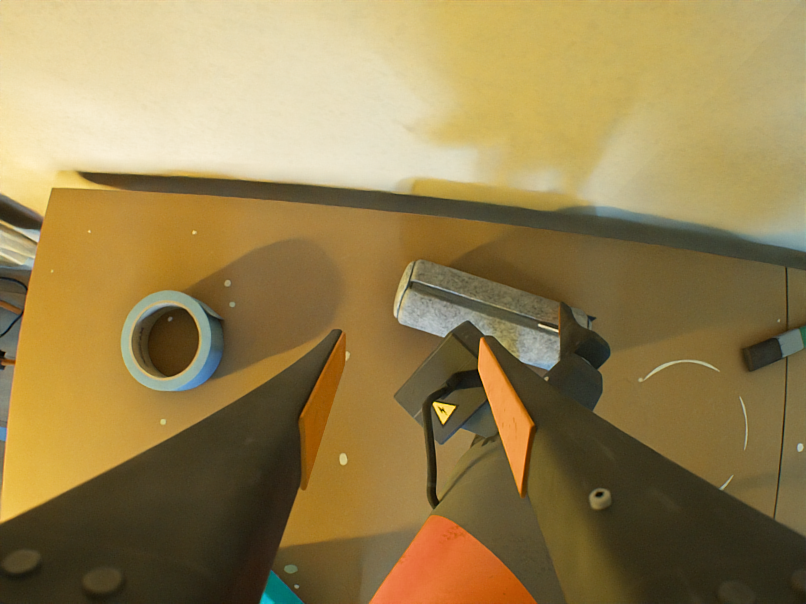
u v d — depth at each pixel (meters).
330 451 0.515
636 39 0.267
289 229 0.551
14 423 0.523
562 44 0.286
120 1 0.273
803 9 0.207
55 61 0.338
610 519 0.066
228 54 0.332
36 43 0.312
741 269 0.536
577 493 0.075
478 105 0.370
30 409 0.525
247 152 0.497
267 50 0.326
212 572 0.054
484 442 0.287
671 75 0.293
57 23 0.291
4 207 0.762
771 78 0.268
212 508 0.064
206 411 0.523
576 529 0.071
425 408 0.285
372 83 0.357
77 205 0.561
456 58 0.317
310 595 0.493
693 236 0.566
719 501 0.067
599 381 0.339
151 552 0.053
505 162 0.458
